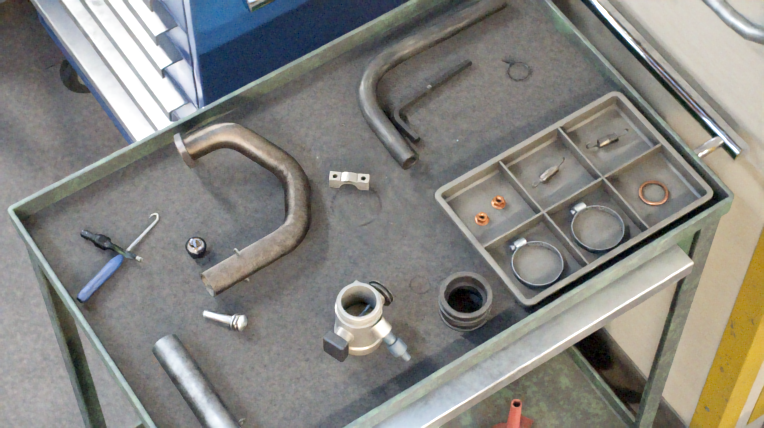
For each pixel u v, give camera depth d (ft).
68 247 6.352
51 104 9.981
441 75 6.810
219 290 6.151
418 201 6.474
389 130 6.558
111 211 6.442
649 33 6.926
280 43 7.404
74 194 6.484
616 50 7.234
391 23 6.929
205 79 7.274
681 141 6.533
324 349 6.019
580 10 7.339
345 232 6.394
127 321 6.178
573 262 6.310
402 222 6.420
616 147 6.601
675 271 6.360
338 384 6.040
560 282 6.186
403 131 6.627
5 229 9.500
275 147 6.451
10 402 8.910
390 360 6.094
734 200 6.990
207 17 6.961
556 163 6.558
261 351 6.112
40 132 9.869
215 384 6.038
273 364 6.083
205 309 6.207
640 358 8.590
